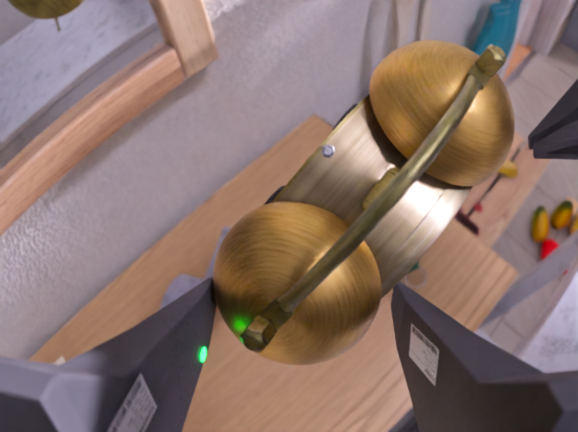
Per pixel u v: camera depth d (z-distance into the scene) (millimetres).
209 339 116
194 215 497
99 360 73
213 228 486
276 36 423
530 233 1425
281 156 528
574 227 1342
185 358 98
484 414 64
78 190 359
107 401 62
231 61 402
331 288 99
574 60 1889
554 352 356
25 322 400
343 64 558
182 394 96
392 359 394
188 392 100
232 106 451
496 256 434
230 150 504
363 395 379
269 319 98
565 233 1405
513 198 1013
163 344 85
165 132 401
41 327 429
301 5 415
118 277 466
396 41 515
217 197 507
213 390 394
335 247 81
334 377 391
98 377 60
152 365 80
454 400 76
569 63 1877
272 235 103
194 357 104
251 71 434
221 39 371
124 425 67
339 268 100
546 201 1483
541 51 1911
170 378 89
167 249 478
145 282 460
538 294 1306
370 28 542
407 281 432
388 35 590
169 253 475
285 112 536
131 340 83
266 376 398
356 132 116
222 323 429
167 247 479
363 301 103
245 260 103
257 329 93
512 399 56
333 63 538
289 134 544
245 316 103
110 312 444
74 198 360
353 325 103
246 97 458
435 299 419
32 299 390
